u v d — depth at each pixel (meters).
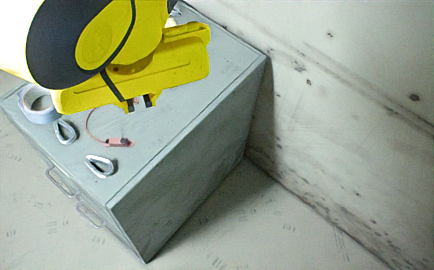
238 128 1.361
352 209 1.431
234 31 1.182
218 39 1.149
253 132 1.546
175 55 0.454
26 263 1.509
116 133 0.986
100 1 0.267
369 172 1.206
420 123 0.934
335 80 1.030
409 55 0.827
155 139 0.981
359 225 1.477
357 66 0.946
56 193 1.650
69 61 0.269
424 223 1.193
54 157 0.952
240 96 1.150
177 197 1.282
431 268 1.340
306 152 1.377
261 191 1.681
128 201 0.950
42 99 1.030
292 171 1.547
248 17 1.095
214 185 1.625
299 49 1.043
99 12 0.266
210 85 1.067
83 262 1.517
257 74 1.149
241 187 1.687
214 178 1.545
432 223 1.166
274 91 1.255
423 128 0.938
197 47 0.456
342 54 0.952
